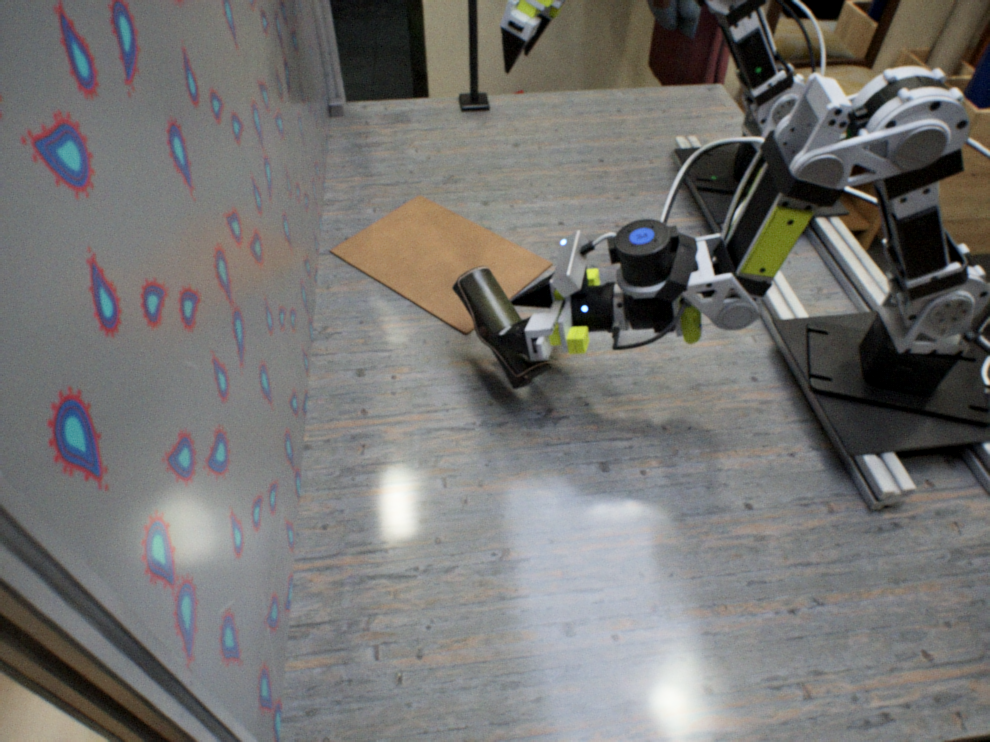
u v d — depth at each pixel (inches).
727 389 36.05
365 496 31.43
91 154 14.19
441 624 27.46
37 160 12.15
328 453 33.03
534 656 26.65
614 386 36.12
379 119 55.18
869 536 30.31
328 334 38.53
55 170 12.73
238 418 22.94
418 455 33.01
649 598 28.28
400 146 52.38
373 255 43.12
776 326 36.76
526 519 30.71
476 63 54.18
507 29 33.84
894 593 28.53
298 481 31.47
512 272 42.13
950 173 24.72
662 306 30.38
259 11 31.74
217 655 19.04
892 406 32.77
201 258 20.57
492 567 29.14
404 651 26.73
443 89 83.62
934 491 31.92
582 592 28.42
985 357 77.37
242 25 28.22
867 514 31.06
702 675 26.23
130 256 15.64
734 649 26.90
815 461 33.00
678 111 56.59
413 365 36.99
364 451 33.14
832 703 25.59
